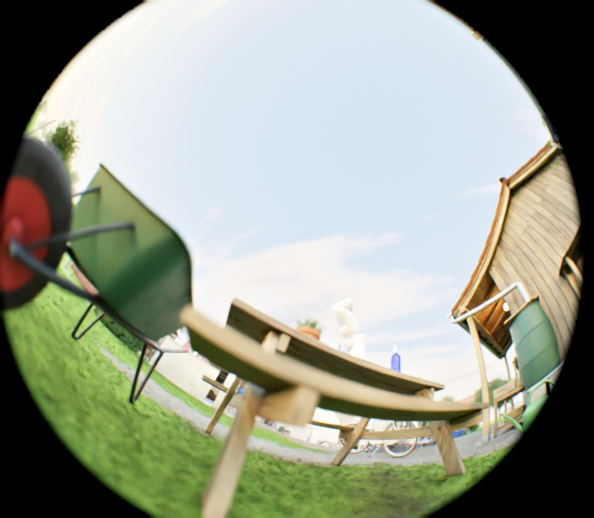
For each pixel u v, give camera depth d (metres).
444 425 0.456
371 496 0.195
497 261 1.565
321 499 0.216
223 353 0.324
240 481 0.276
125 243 0.323
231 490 0.134
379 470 0.603
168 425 0.524
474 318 1.829
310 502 0.192
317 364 0.898
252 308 0.789
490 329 1.963
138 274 0.331
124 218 0.335
